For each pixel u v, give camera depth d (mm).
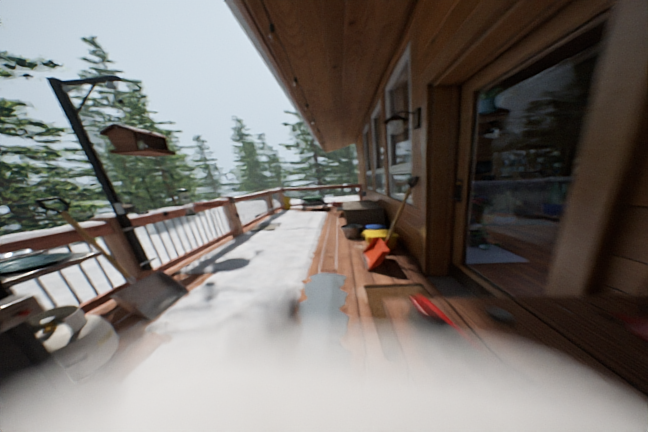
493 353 73
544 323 379
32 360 718
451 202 1512
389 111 2550
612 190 477
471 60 1006
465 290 1509
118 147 1335
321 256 2331
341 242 2792
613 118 459
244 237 3209
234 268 2062
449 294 1473
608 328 359
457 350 77
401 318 413
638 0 402
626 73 430
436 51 1216
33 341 724
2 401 649
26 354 707
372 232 2517
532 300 446
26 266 798
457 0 980
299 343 53
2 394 650
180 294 1649
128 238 1677
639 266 476
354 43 1619
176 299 1592
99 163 1503
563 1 663
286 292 1589
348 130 4748
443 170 1453
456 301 457
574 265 577
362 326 1210
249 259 2271
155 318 1392
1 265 798
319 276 1858
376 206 3236
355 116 3750
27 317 650
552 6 684
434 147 1406
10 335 679
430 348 87
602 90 471
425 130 1403
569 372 287
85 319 1015
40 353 736
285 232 3356
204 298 1546
